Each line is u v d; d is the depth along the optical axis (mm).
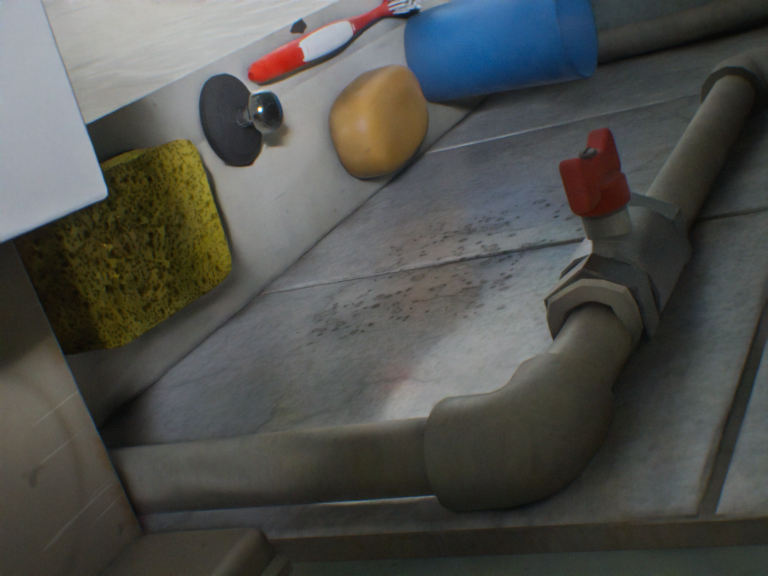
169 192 461
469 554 308
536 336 407
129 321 431
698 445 306
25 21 227
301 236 596
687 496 285
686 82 686
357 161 626
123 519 343
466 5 708
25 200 220
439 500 306
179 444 356
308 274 566
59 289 418
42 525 317
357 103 620
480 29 697
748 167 504
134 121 497
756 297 379
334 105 629
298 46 599
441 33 711
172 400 463
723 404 322
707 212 468
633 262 361
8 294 318
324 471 323
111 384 463
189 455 348
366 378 420
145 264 444
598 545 291
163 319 447
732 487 282
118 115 489
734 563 270
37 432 320
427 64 719
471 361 405
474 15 701
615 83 745
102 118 480
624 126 637
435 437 303
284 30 610
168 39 654
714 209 469
